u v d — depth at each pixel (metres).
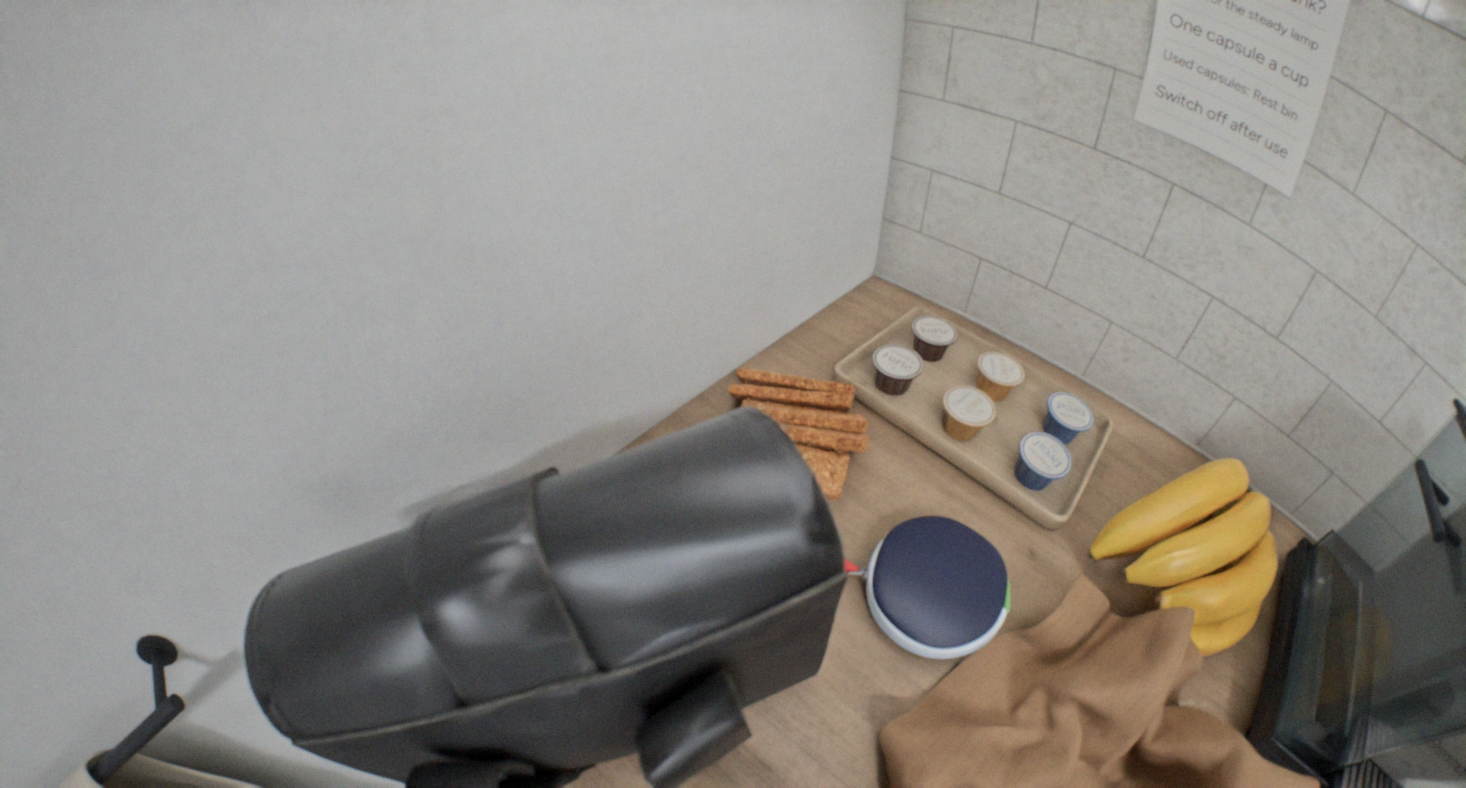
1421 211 0.096
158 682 0.100
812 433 0.351
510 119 0.190
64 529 0.063
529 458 0.316
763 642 0.162
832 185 0.413
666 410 0.407
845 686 0.253
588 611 0.130
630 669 0.131
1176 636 0.181
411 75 0.143
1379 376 0.172
